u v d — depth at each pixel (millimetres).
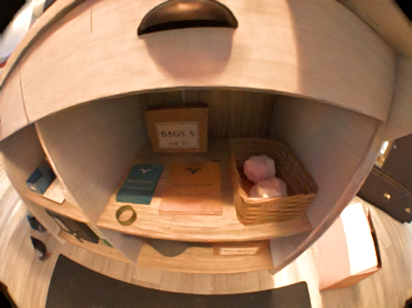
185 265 651
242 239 394
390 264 369
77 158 329
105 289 522
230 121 798
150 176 577
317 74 131
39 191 427
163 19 87
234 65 136
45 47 80
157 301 538
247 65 135
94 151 409
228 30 113
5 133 144
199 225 427
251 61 132
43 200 416
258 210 373
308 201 359
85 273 559
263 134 839
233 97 722
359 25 69
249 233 402
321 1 69
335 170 317
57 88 129
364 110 146
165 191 520
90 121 376
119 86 144
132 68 133
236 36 117
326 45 107
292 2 82
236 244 601
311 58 121
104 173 466
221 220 442
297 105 504
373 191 870
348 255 429
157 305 519
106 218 417
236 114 775
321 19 87
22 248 412
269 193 410
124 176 596
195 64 136
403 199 569
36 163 523
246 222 406
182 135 697
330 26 89
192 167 633
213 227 422
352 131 249
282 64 131
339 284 424
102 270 621
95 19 86
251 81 145
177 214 454
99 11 80
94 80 135
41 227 585
